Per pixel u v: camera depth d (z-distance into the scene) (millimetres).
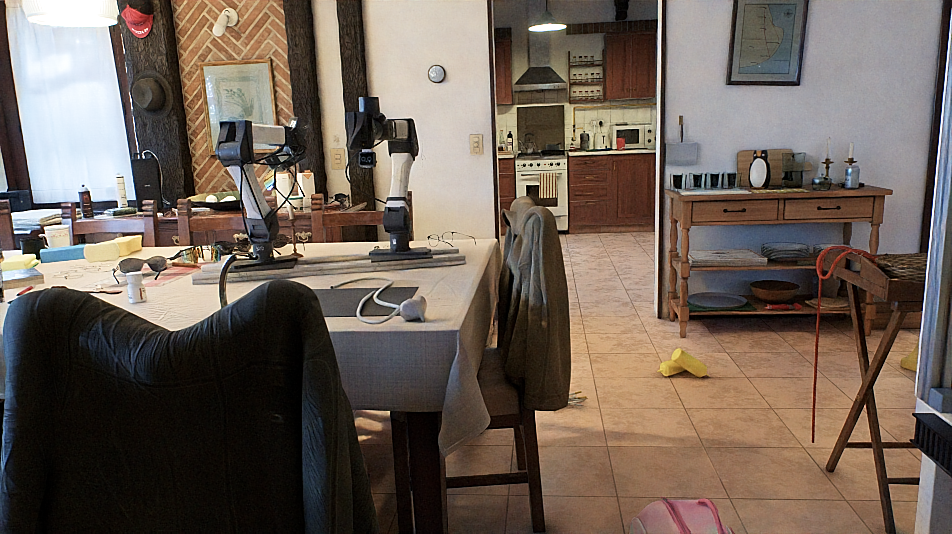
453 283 1931
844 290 3947
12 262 2370
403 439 1939
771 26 3763
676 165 3976
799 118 3858
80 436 1112
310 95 3981
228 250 2543
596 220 7433
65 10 2085
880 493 1982
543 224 1790
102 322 1058
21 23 4190
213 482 1139
